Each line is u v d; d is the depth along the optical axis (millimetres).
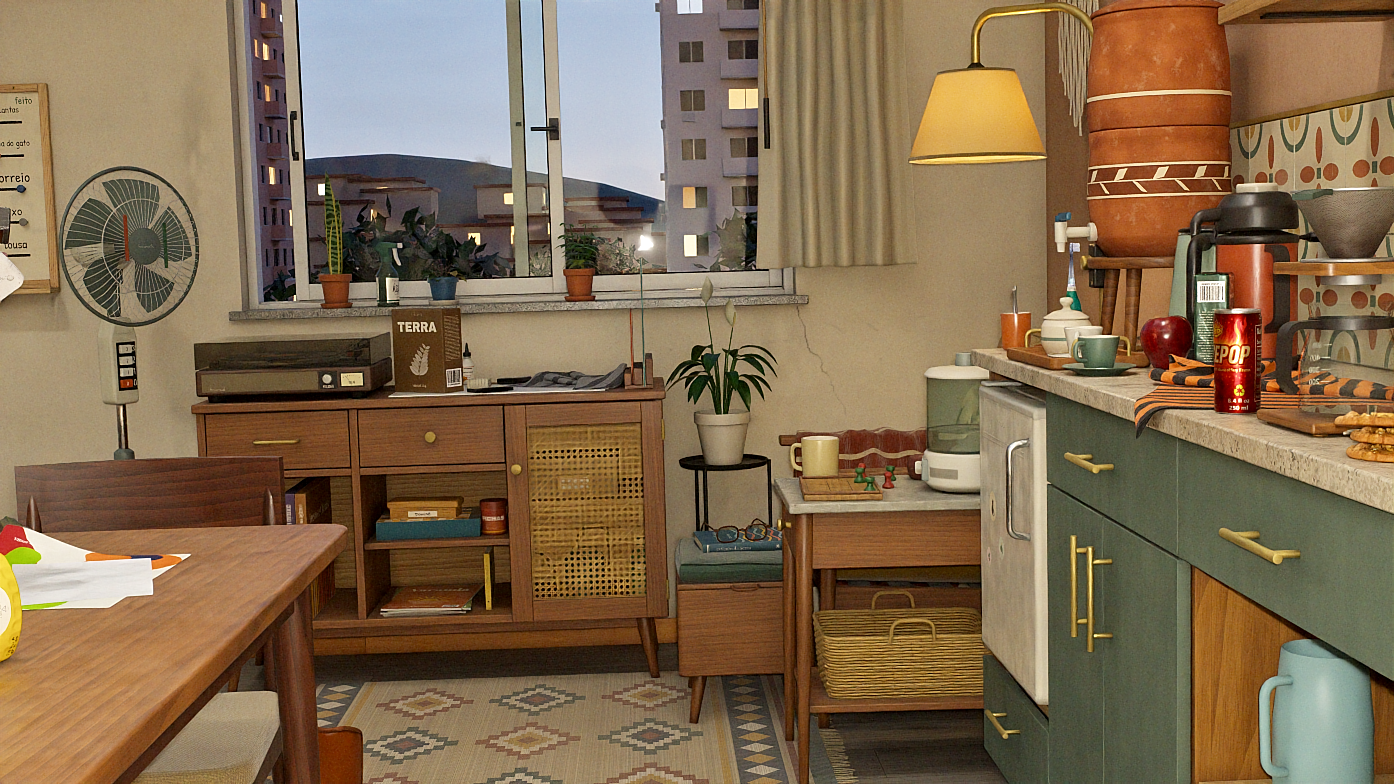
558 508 3960
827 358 4384
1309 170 2618
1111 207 2840
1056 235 2900
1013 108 3405
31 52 4232
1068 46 4020
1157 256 2830
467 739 3587
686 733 3587
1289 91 2712
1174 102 2768
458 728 3672
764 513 4415
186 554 1867
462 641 4403
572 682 4036
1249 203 2407
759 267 4238
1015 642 2797
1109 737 2271
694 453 4393
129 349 4021
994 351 3001
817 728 3597
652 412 3939
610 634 4417
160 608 1584
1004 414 2828
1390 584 1390
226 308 4310
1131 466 2128
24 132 4241
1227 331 1850
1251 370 1848
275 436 3929
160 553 1881
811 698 3251
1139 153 2796
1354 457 1472
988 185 4358
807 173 4184
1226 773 1971
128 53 4241
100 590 1669
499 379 4213
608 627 4052
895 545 3169
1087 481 2345
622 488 3963
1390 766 1978
